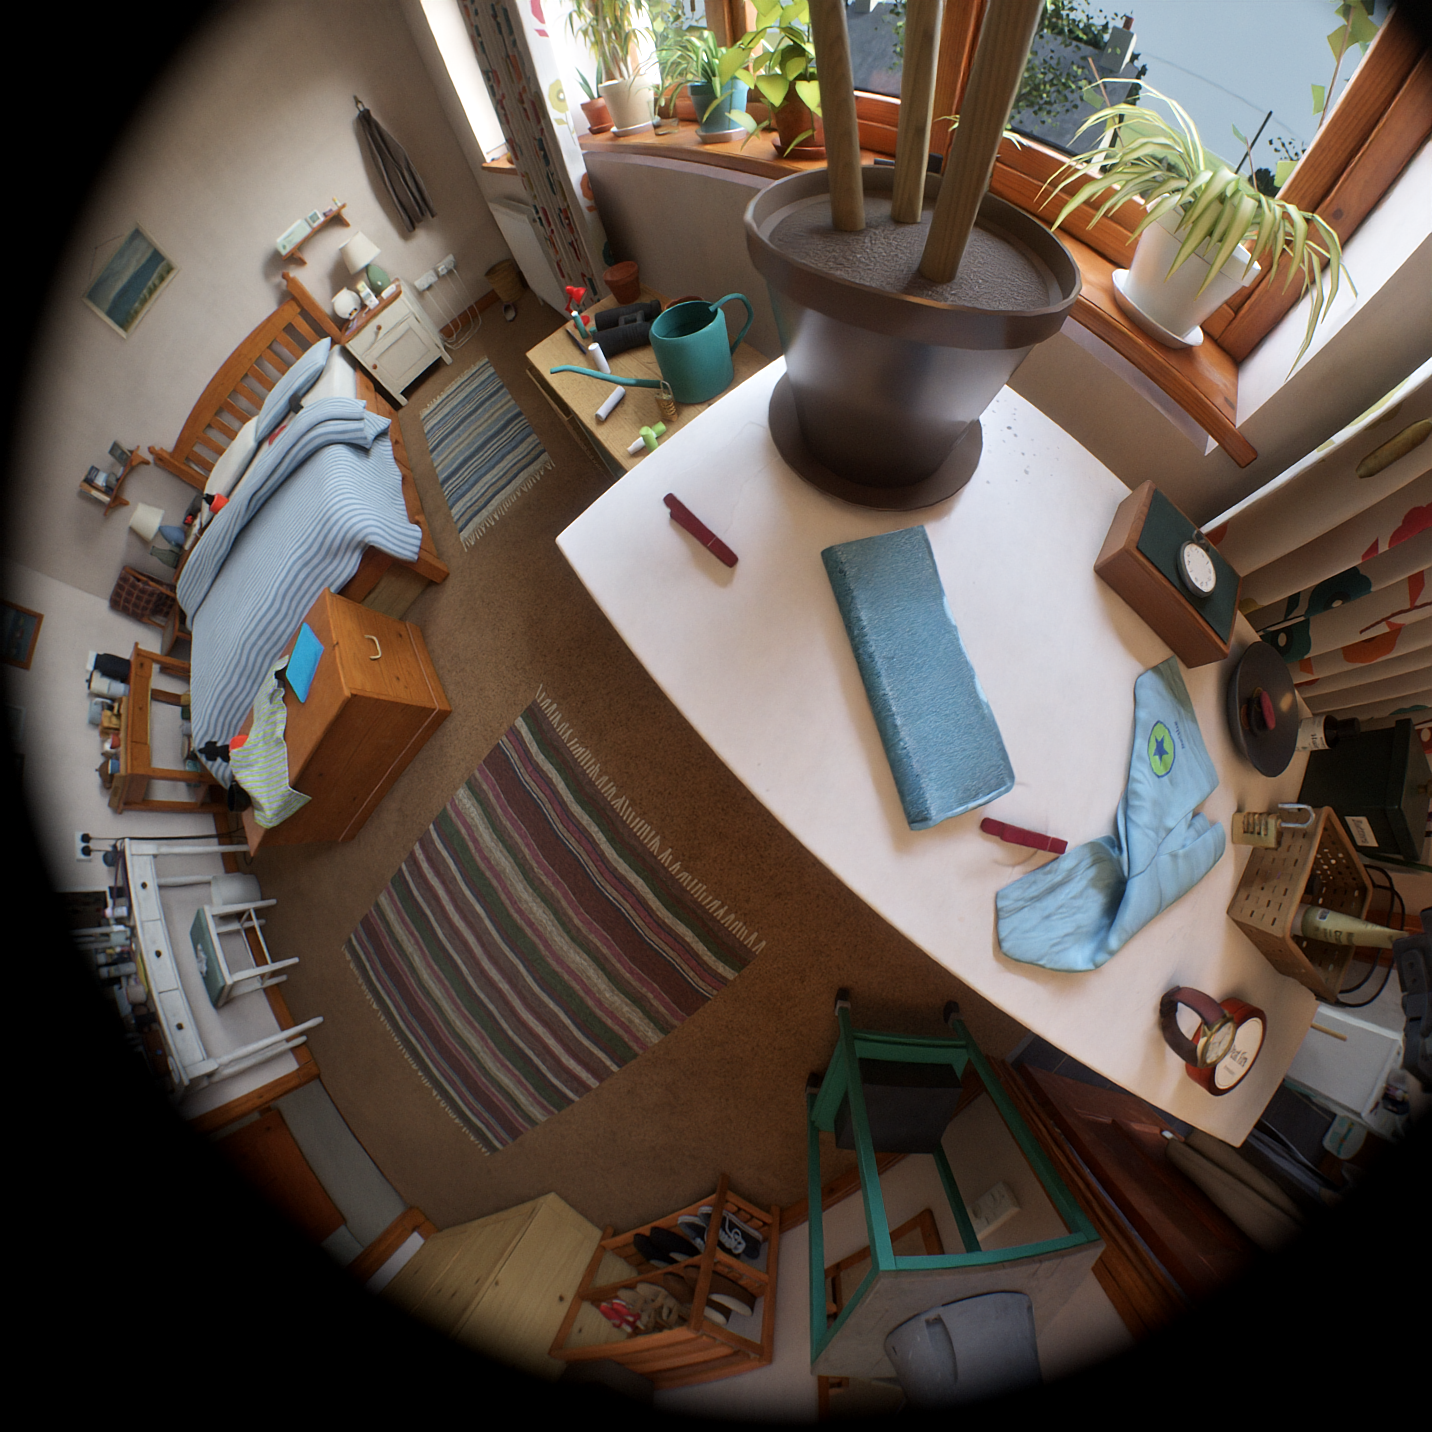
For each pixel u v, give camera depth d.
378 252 1.173
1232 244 0.141
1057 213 0.387
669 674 0.284
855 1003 0.852
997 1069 0.671
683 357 0.556
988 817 0.245
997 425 0.368
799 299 0.170
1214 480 0.331
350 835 0.892
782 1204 0.504
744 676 0.284
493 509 1.443
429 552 1.273
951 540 0.321
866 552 0.294
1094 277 0.354
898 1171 0.509
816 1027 0.822
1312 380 0.178
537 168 0.694
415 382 1.837
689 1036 0.798
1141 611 0.288
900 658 0.270
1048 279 0.196
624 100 0.536
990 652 0.288
